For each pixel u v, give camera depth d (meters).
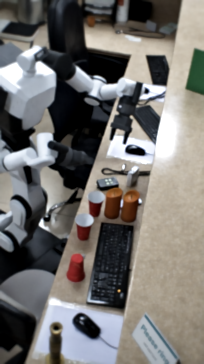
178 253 1.561
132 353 1.270
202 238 1.625
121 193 2.142
